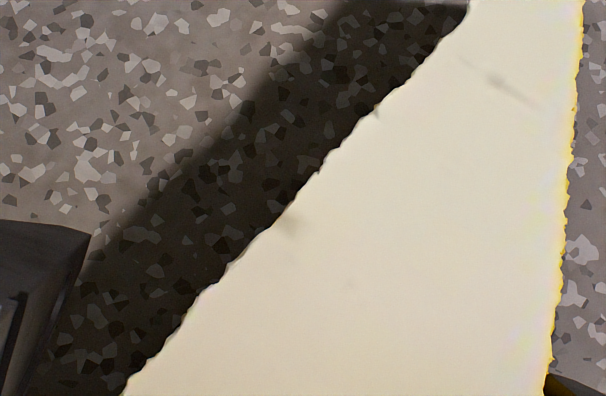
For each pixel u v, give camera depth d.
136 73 0.211
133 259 0.196
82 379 0.187
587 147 0.210
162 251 0.197
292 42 0.216
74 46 0.213
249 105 0.210
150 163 0.204
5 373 0.109
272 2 0.219
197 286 0.194
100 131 0.206
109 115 0.207
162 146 0.205
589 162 0.208
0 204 0.199
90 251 0.196
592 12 0.222
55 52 0.212
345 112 0.210
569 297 0.197
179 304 0.193
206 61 0.213
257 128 0.208
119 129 0.206
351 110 0.210
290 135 0.207
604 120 0.212
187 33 0.215
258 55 0.214
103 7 0.217
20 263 0.119
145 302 0.193
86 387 0.186
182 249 0.197
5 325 0.097
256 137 0.207
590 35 0.220
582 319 0.195
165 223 0.199
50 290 0.125
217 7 0.218
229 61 0.213
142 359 0.189
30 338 0.120
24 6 0.216
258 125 0.208
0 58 0.211
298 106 0.210
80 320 0.191
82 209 0.199
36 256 0.126
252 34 0.216
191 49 0.214
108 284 0.194
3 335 0.098
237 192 0.202
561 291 0.197
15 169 0.202
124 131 0.206
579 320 0.195
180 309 0.193
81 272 0.194
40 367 0.187
